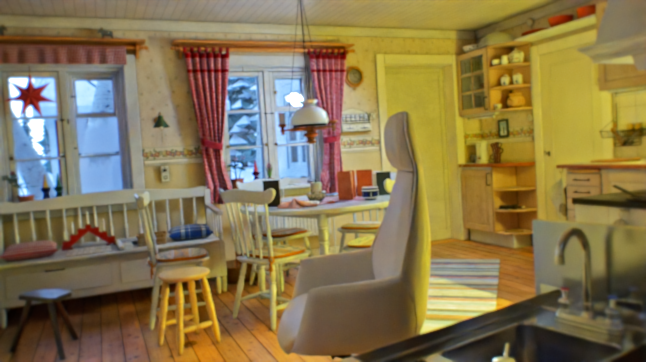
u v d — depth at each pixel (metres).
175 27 4.988
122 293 4.765
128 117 4.841
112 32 4.713
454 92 6.207
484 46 5.883
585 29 4.941
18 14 4.451
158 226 4.977
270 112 5.428
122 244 4.549
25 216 4.542
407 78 6.169
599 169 4.213
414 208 2.080
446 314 3.571
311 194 4.093
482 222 5.956
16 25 4.497
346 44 5.533
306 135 4.138
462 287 4.217
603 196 2.783
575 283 1.175
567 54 5.152
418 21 5.611
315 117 4.039
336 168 5.558
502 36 5.550
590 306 1.099
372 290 1.952
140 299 4.512
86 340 3.530
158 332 3.325
